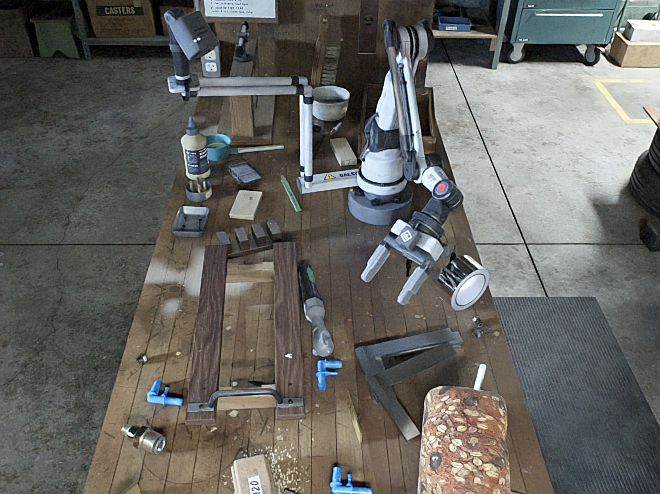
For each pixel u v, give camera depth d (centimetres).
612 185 327.7
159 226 294.3
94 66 426.7
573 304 259.5
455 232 152.6
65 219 297.0
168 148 347.5
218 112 196.7
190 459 104.6
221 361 120.6
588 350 240.5
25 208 303.0
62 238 286.2
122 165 333.5
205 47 115.1
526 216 305.6
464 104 394.3
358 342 125.0
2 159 335.8
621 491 196.2
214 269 133.1
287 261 135.5
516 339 244.0
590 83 420.9
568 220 303.8
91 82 408.1
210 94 126.4
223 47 199.3
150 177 325.4
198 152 162.4
